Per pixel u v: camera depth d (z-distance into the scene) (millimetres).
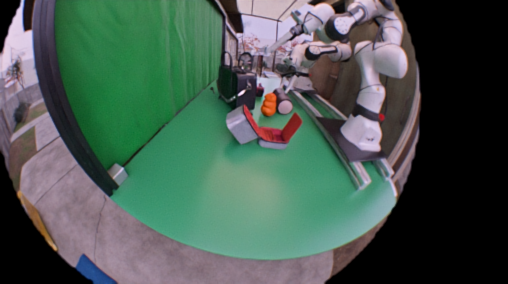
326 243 75
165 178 266
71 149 121
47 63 78
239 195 229
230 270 313
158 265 312
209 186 253
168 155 339
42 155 856
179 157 335
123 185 225
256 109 624
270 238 131
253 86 548
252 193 230
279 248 108
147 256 352
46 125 1696
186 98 681
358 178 154
